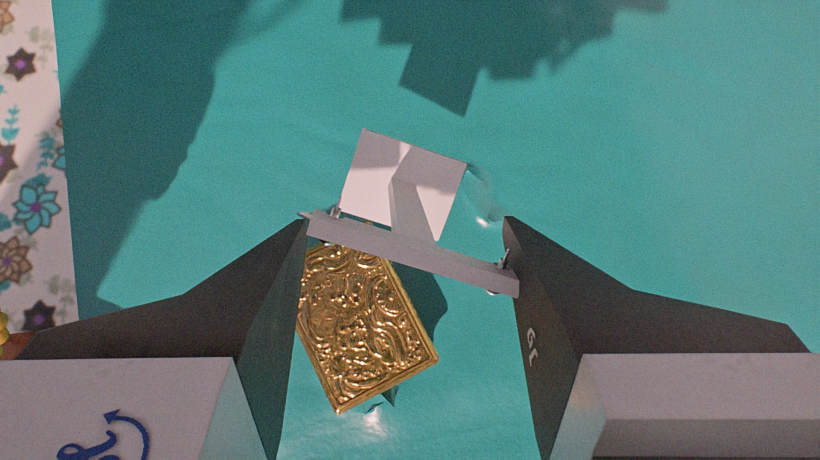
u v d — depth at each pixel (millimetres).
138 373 76
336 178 278
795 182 274
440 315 266
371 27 292
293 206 276
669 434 71
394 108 284
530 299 108
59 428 69
